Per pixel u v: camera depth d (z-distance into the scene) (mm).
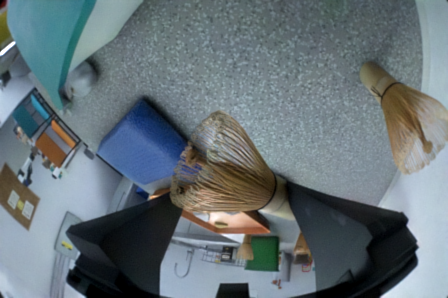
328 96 146
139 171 295
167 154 219
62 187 1509
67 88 126
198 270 1409
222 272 1291
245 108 179
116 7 70
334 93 142
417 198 132
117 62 150
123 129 202
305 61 126
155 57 145
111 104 202
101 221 54
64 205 1464
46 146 939
